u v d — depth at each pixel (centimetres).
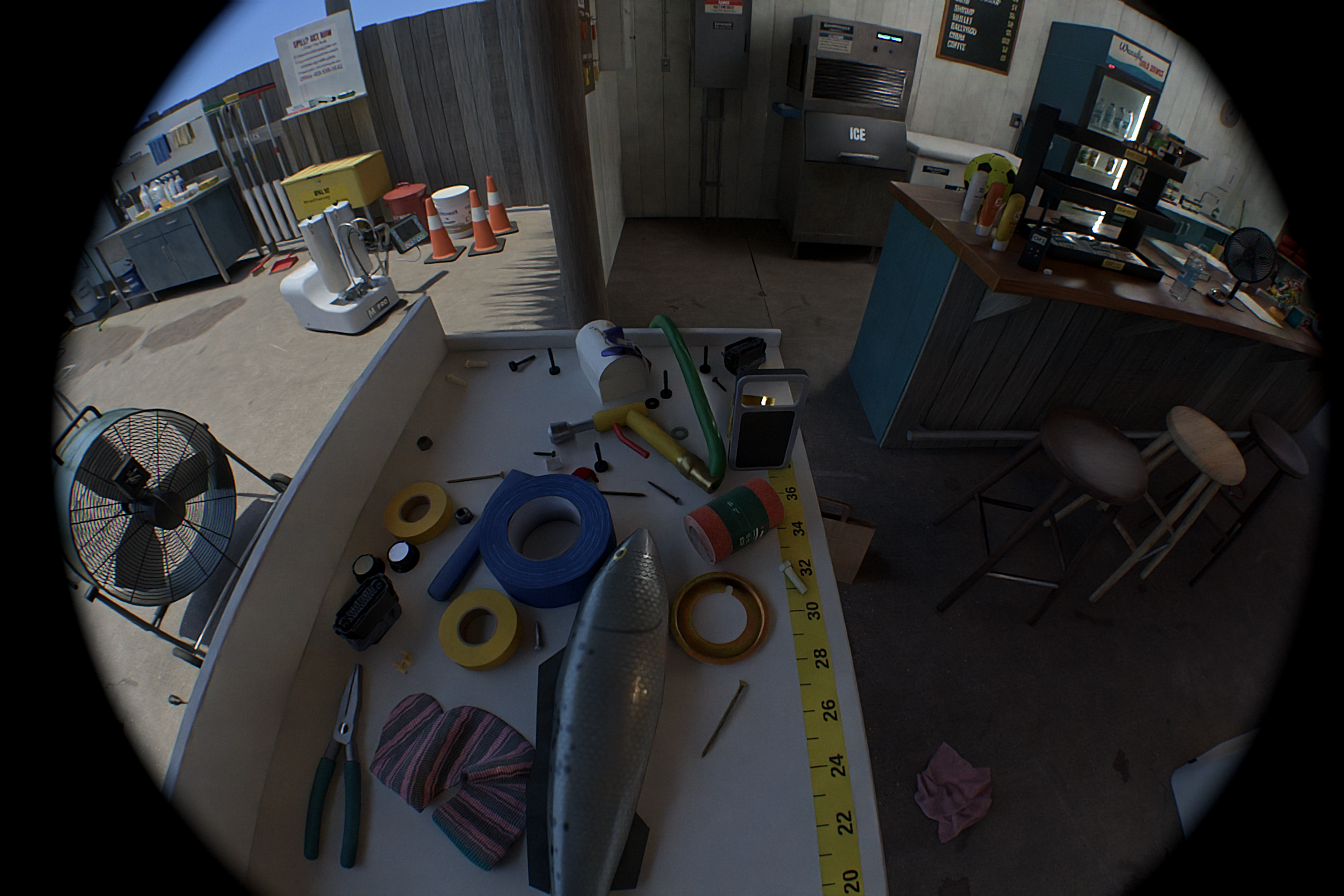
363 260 230.5
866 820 30.9
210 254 285.8
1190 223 264.2
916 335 148.3
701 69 259.7
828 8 234.2
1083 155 240.9
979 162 130.1
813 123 239.6
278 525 37.0
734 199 341.5
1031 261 101.3
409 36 250.7
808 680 39.7
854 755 34.9
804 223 280.3
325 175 269.4
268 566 35.0
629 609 39.2
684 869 28.6
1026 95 262.4
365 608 38.3
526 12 103.6
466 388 67.8
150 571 99.4
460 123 309.2
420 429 61.5
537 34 107.9
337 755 31.6
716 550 44.7
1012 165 126.4
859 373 202.5
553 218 156.7
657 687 36.4
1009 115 276.6
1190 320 102.5
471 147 325.2
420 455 58.1
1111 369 149.1
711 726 36.9
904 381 158.8
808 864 28.7
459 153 327.7
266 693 31.8
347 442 48.6
